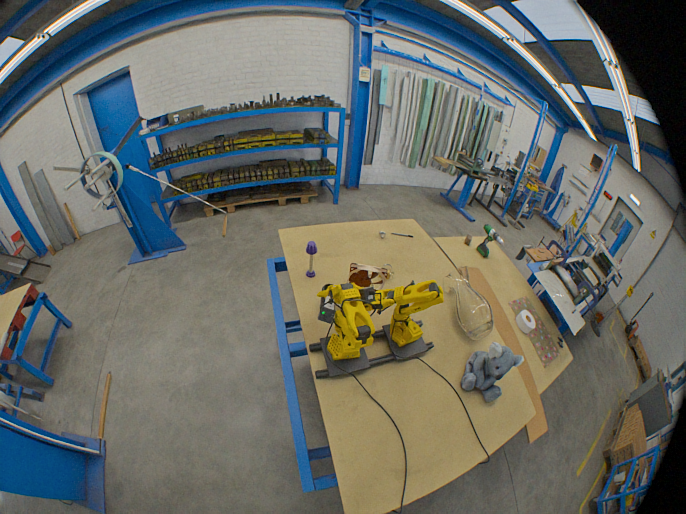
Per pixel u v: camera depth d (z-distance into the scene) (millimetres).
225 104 2286
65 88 1238
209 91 2097
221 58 1772
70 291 2194
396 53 1676
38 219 2385
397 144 2879
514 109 2040
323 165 2573
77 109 1596
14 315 1067
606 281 849
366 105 2362
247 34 1565
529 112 1970
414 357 653
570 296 734
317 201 3110
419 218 2853
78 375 1483
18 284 2444
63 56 785
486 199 3619
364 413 595
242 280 2157
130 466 1074
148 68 1597
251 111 1947
